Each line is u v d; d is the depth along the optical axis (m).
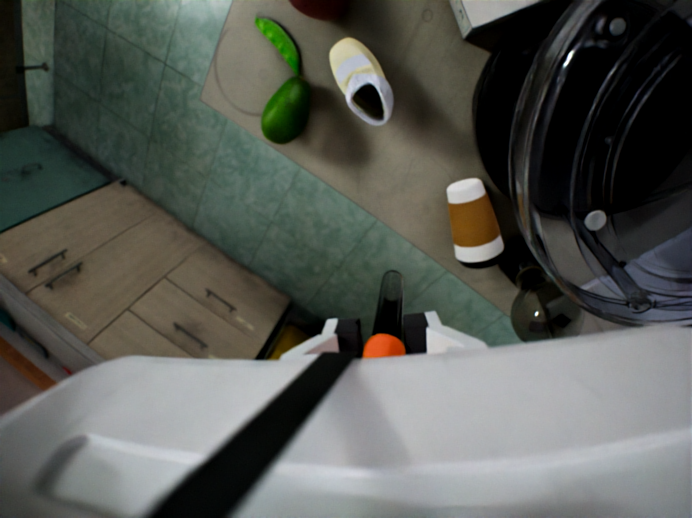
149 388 0.073
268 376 0.076
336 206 1.286
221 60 0.360
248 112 0.391
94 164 1.517
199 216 1.539
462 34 0.272
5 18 0.966
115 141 1.429
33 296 0.880
